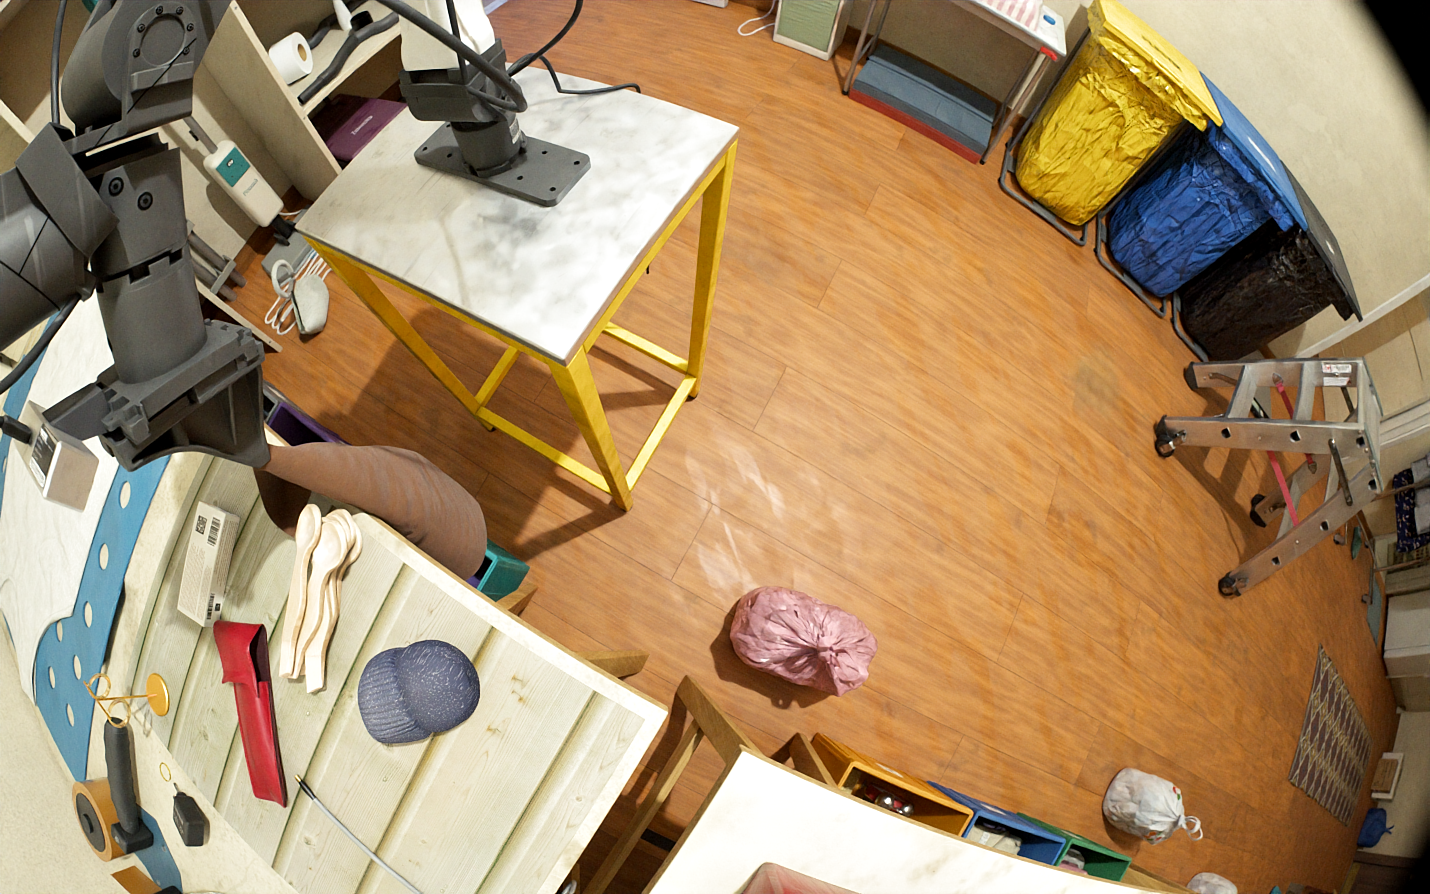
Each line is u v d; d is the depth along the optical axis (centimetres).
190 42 9.2
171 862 28.4
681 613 110.1
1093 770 99.6
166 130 72.6
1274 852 78.7
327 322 125.3
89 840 22.8
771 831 33.1
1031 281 131.3
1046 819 97.2
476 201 44.2
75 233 8.8
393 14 90.9
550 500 115.1
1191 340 130.8
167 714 32.8
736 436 118.7
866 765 80.7
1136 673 105.3
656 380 121.4
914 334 125.4
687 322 124.8
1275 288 80.8
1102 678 105.5
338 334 124.4
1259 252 83.1
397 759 33.7
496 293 41.8
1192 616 108.3
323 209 44.7
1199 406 124.5
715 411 119.9
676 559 112.6
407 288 45.0
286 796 32.2
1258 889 74.5
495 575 91.6
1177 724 100.7
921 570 112.4
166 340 16.0
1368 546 97.8
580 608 110.1
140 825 28.2
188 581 33.9
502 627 36.3
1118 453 119.6
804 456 117.8
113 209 10.6
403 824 32.4
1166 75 60.8
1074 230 138.0
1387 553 109.8
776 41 153.5
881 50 142.9
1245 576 99.3
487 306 41.6
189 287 16.6
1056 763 100.8
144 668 33.6
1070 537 114.1
